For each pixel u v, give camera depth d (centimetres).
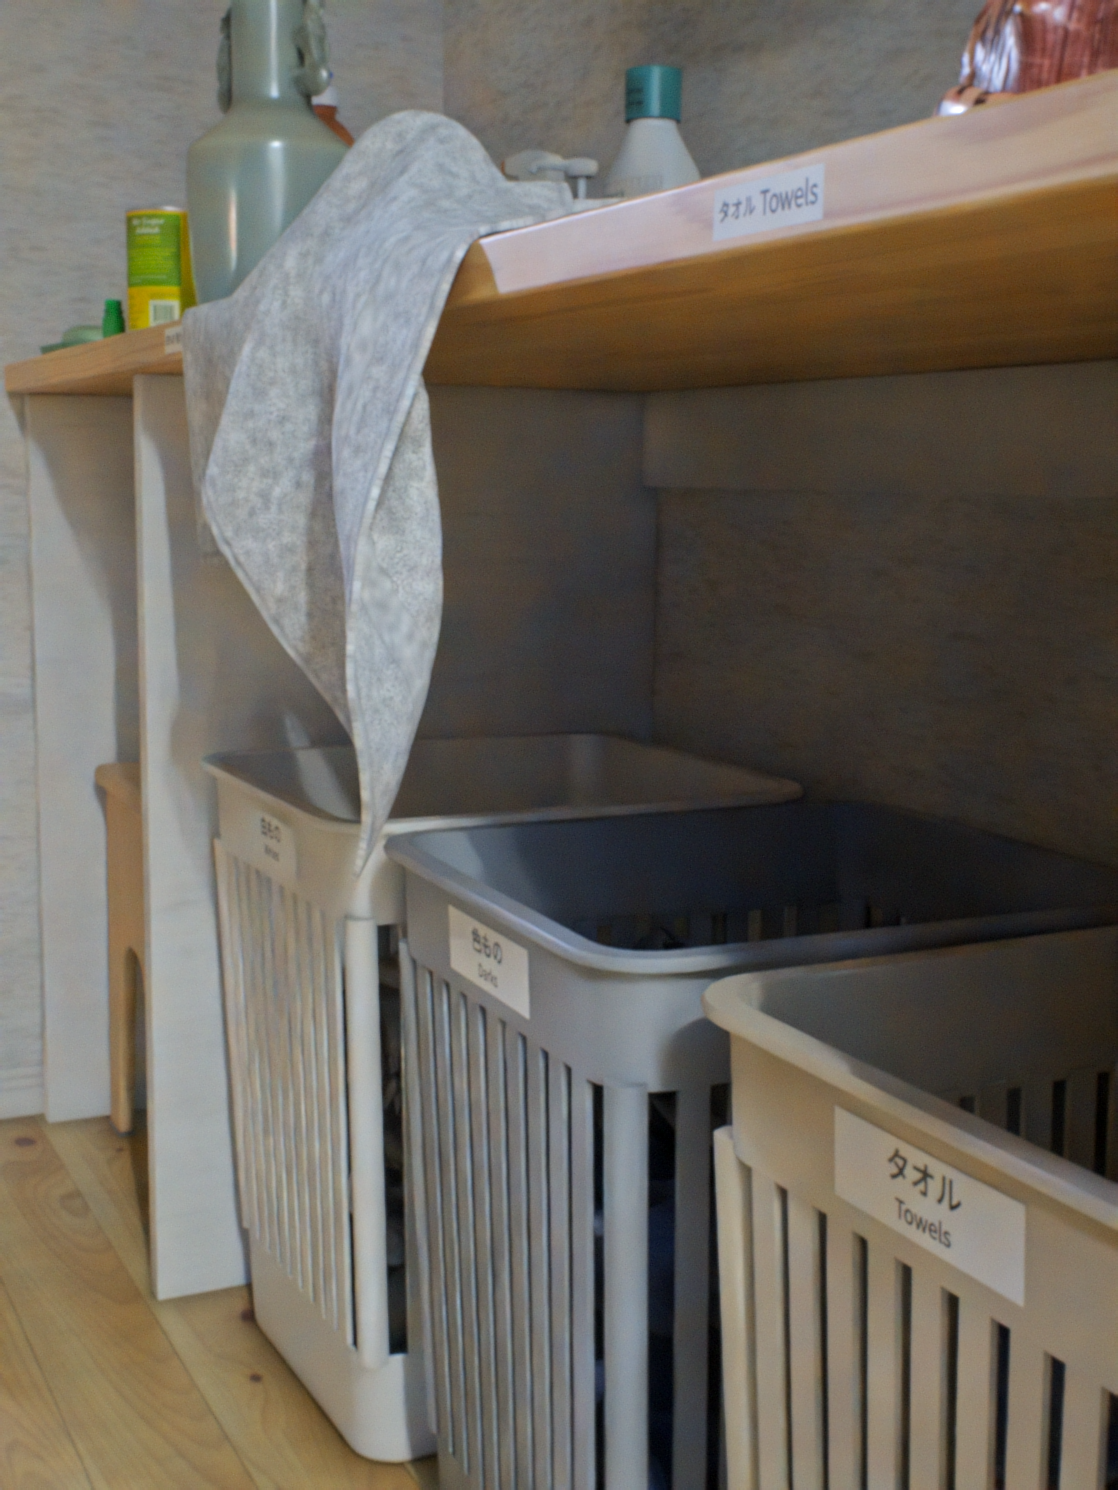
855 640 148.8
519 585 170.9
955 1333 96.0
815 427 148.8
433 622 97.7
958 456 132.9
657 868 131.3
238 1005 155.3
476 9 207.8
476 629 169.6
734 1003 84.7
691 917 132.7
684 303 84.9
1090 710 124.9
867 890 137.1
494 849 125.7
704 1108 96.4
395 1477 136.5
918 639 141.4
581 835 128.4
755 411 156.7
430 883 116.2
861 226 59.1
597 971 94.8
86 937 208.1
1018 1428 69.3
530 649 172.4
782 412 153.0
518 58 198.8
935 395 134.8
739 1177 86.9
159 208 152.6
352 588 89.8
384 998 148.7
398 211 96.5
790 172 62.4
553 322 96.6
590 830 128.7
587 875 129.0
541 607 172.3
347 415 92.4
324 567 105.0
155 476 154.5
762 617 161.1
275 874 142.2
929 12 136.2
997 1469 80.6
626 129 178.3
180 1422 144.0
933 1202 72.4
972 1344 71.4
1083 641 125.1
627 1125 94.5
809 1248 81.3
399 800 164.6
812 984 89.8
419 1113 123.5
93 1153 200.2
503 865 126.1
